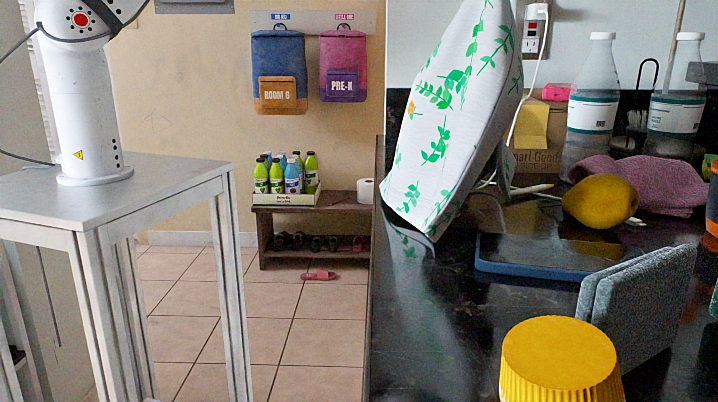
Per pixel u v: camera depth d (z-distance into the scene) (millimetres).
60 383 1369
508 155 582
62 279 1371
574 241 490
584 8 973
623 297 280
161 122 2525
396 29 999
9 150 1168
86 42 740
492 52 453
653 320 311
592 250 469
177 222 2703
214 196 1001
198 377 1693
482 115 453
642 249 498
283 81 2244
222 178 980
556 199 646
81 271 721
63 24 715
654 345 323
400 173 560
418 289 419
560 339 254
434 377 312
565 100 789
